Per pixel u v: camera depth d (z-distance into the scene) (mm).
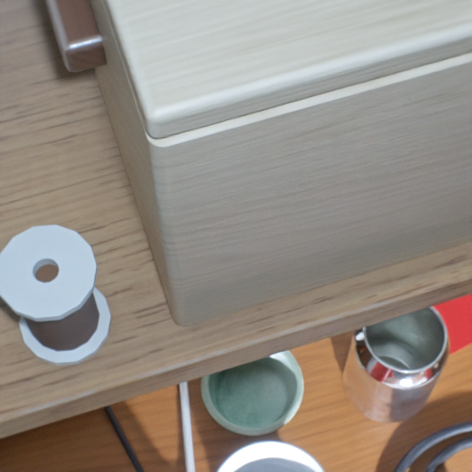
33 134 420
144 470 865
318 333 400
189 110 266
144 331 390
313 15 274
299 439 875
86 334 378
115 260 400
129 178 407
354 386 841
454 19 274
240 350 390
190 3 276
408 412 851
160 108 264
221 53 270
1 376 384
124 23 274
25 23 439
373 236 369
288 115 281
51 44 435
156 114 264
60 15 340
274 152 296
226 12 275
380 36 272
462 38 275
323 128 293
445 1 276
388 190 340
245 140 286
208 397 851
